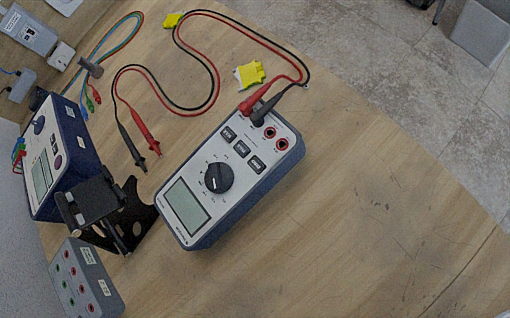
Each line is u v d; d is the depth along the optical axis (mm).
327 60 1263
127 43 483
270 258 284
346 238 263
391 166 266
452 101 998
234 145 285
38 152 388
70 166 342
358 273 249
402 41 1152
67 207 261
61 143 362
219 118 354
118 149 407
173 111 381
